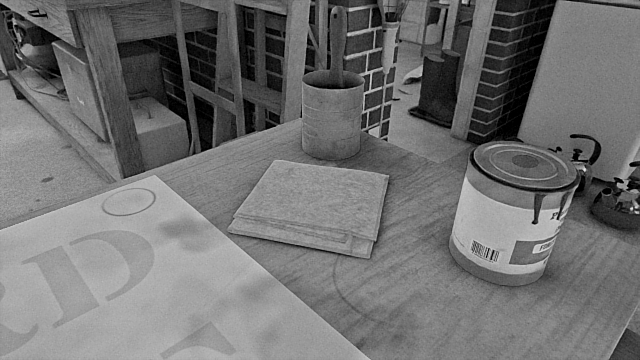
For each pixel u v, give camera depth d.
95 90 1.773
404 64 3.721
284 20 1.471
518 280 0.455
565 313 0.427
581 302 0.440
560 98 2.007
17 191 1.919
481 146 0.467
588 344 0.396
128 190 0.608
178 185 0.622
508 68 2.192
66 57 1.886
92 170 2.087
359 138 0.712
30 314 0.416
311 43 1.408
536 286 0.458
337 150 0.686
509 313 0.426
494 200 0.419
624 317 0.424
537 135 2.148
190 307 0.426
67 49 1.894
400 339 0.398
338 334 0.401
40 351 0.381
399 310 0.427
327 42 1.351
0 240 0.510
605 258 0.499
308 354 0.382
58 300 0.432
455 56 2.627
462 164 2.193
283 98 1.277
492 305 0.435
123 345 0.387
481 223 0.440
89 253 0.493
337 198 0.582
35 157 2.192
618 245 0.519
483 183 0.424
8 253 0.491
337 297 0.441
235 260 0.486
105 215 0.556
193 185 0.622
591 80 1.887
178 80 2.261
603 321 0.419
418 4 4.154
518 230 0.421
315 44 1.292
